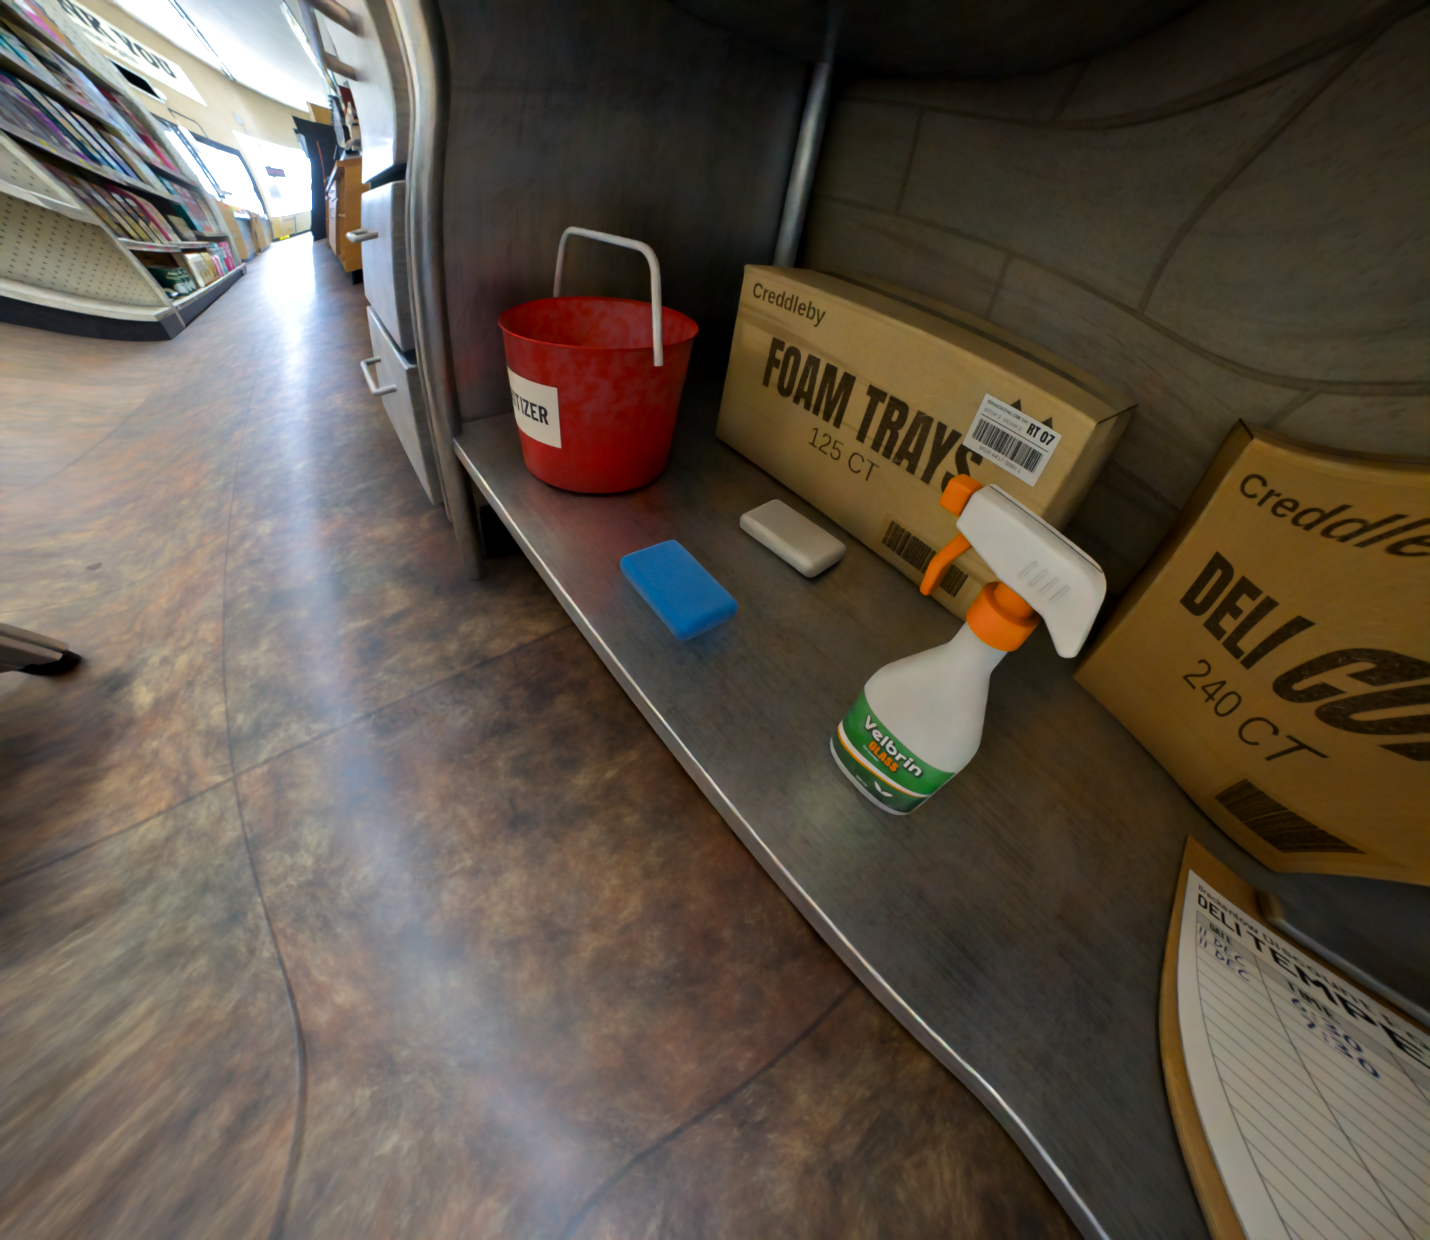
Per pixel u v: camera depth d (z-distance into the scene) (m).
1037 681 0.439
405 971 0.393
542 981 0.419
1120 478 0.548
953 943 0.264
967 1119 0.330
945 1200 0.293
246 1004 0.314
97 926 0.337
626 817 0.559
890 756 0.298
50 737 0.445
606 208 0.574
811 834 0.312
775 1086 0.365
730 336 0.860
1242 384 0.369
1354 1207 0.186
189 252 2.655
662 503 0.564
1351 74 0.304
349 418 1.163
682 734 0.356
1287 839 0.282
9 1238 0.262
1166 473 0.490
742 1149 0.312
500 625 0.739
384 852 0.478
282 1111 0.278
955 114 0.477
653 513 0.547
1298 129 0.314
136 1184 0.265
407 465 1.024
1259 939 0.252
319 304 2.147
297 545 0.799
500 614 0.755
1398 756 0.236
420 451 0.662
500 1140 0.290
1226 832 0.315
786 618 0.456
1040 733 0.393
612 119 0.482
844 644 0.442
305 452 1.027
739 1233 0.269
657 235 0.646
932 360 0.412
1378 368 0.318
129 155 2.568
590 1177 0.281
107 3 7.165
